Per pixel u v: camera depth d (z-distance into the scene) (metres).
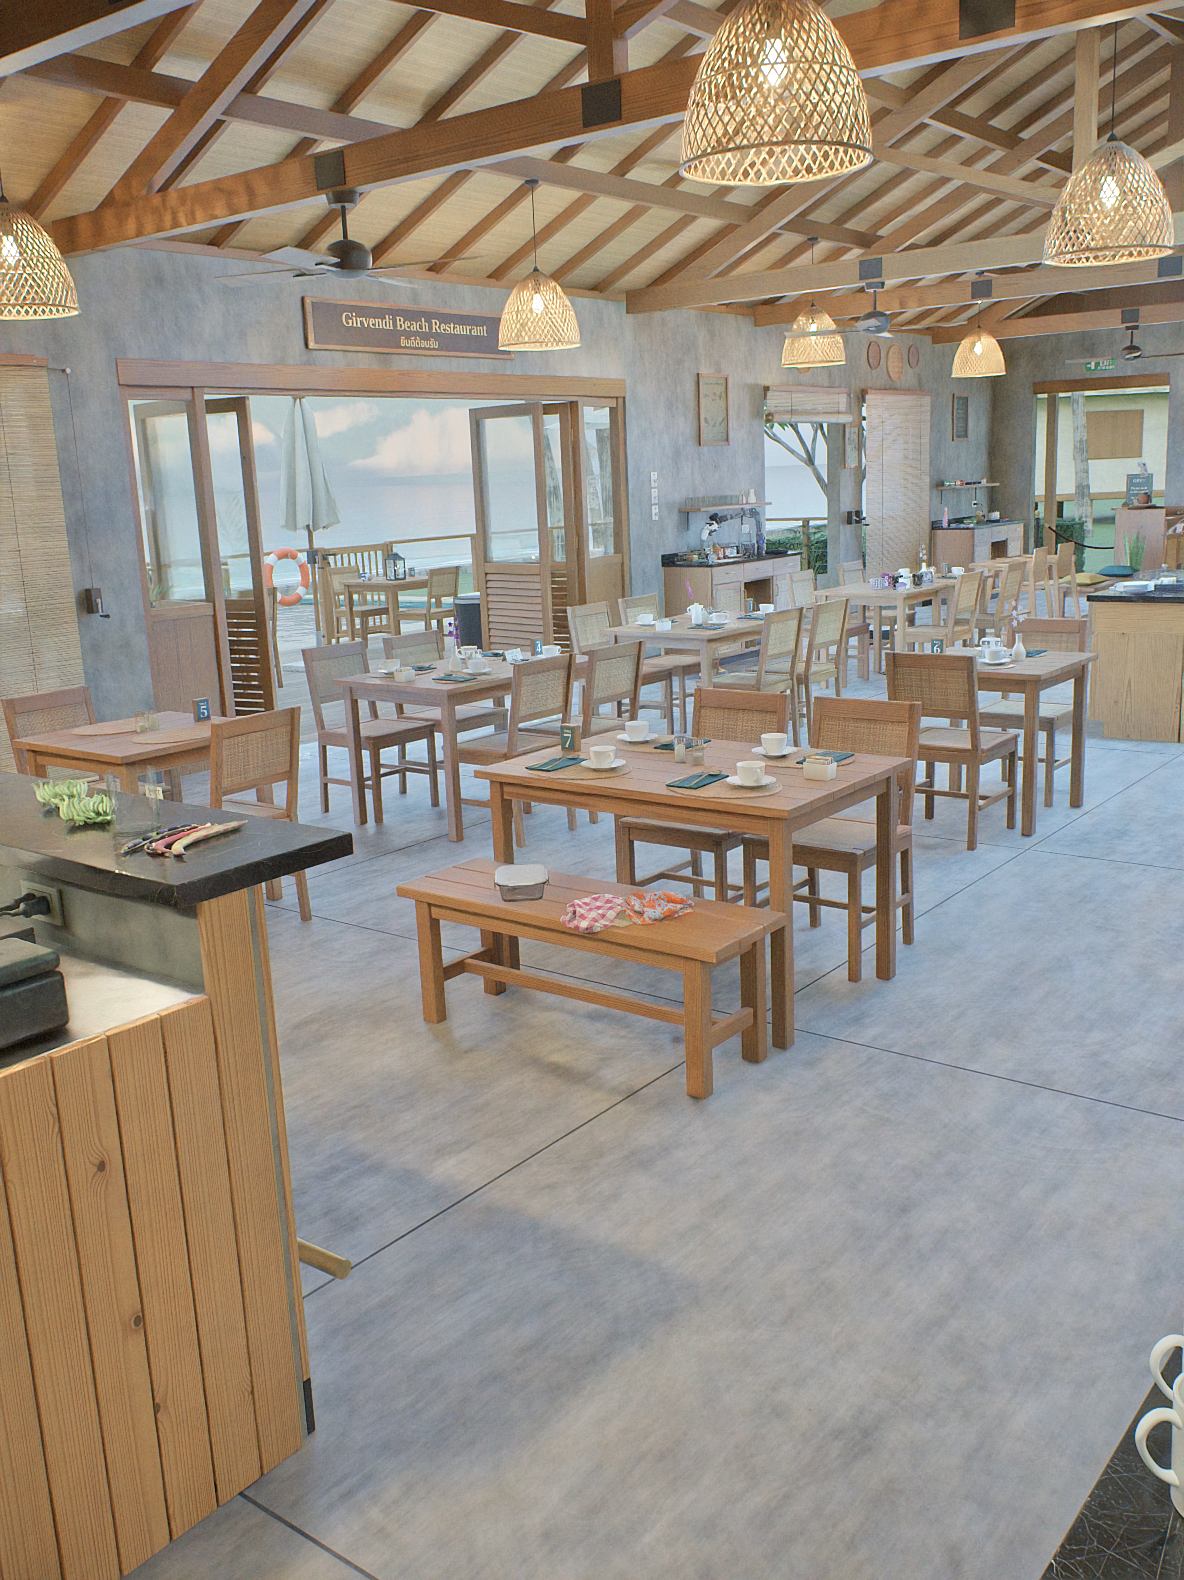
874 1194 3.323
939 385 16.155
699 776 4.356
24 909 2.508
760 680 8.153
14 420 7.356
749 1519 2.316
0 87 6.280
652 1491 2.389
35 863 2.431
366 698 6.908
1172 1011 4.323
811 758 4.302
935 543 16.395
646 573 12.021
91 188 7.394
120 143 7.127
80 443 7.730
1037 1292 2.907
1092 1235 3.109
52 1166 2.072
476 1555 2.264
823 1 8.275
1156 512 14.410
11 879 2.626
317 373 8.972
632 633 8.496
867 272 10.093
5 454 7.337
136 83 6.487
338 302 9.022
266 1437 2.463
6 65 4.154
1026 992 4.528
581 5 7.516
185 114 6.669
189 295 8.180
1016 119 11.229
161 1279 2.249
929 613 15.681
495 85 7.926
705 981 3.799
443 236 9.400
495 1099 3.920
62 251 7.458
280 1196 2.456
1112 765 7.729
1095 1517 1.075
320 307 8.911
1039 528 19.350
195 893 2.210
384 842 6.767
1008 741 6.320
